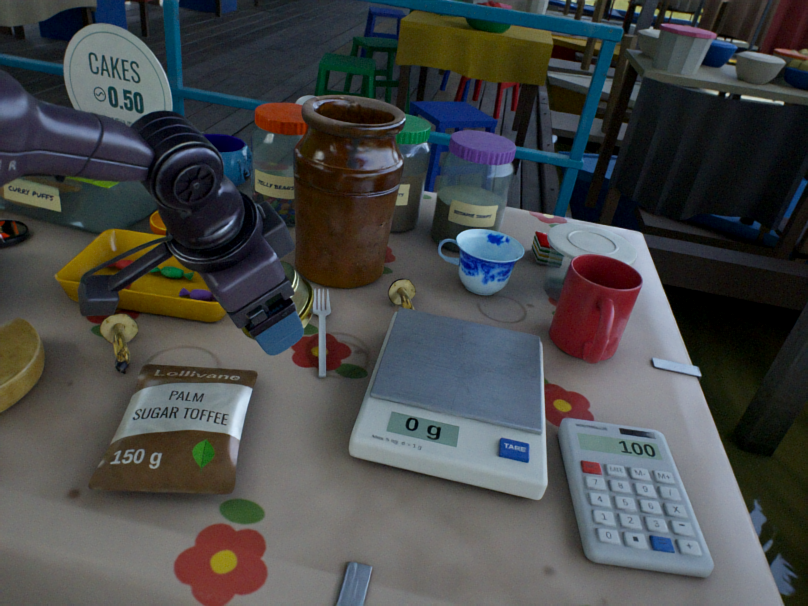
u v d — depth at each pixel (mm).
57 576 435
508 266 767
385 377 580
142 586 424
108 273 729
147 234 759
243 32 6089
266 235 467
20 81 3858
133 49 942
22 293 681
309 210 724
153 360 614
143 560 433
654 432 585
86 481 482
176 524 461
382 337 696
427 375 590
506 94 5228
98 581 429
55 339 623
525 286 837
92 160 339
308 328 693
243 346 651
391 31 7242
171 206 384
